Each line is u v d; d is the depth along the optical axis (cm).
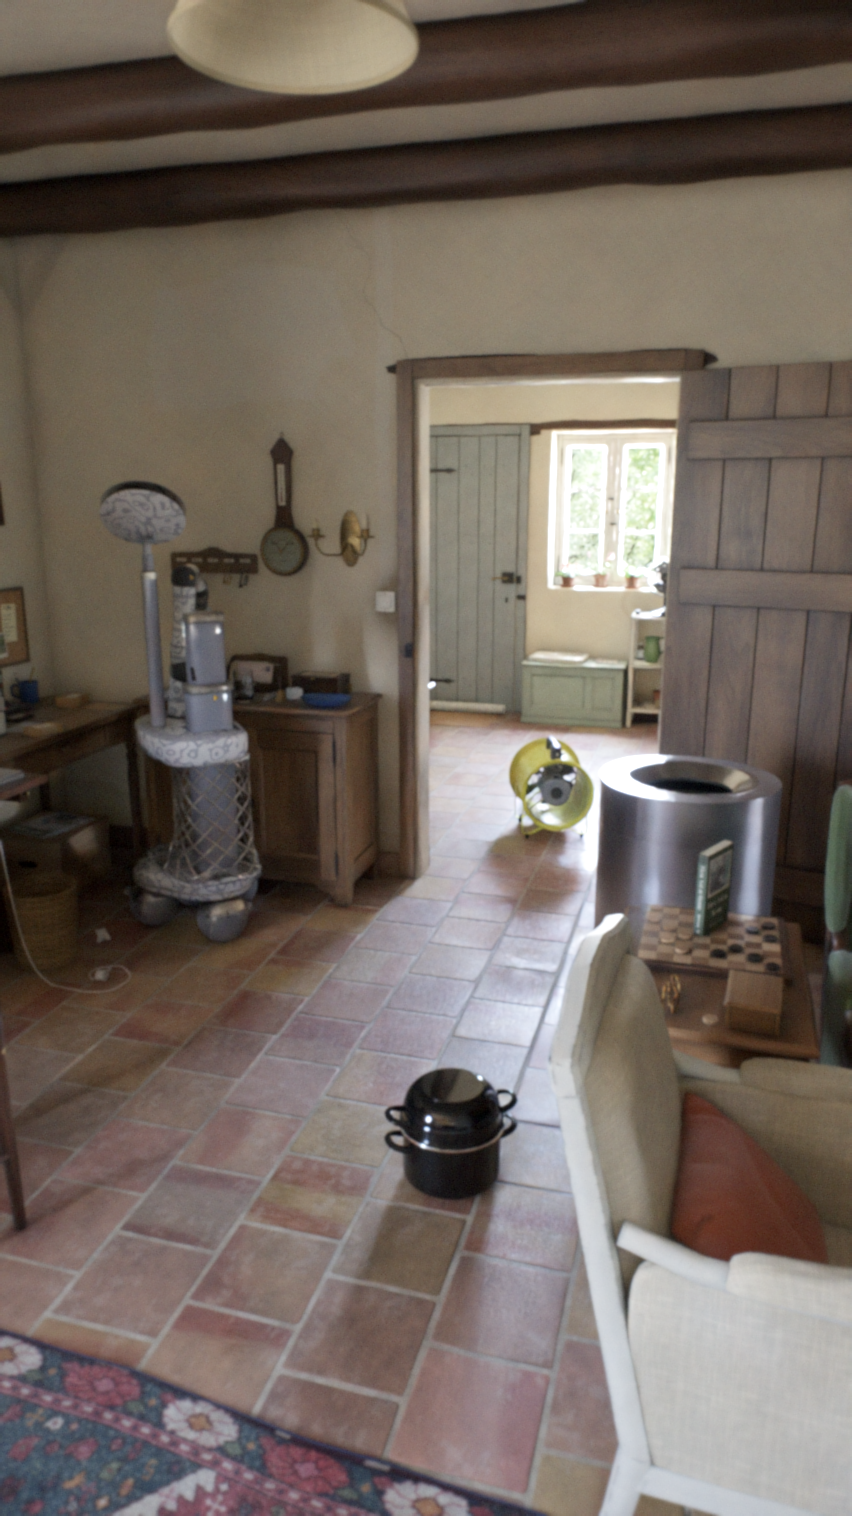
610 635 757.2
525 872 456.0
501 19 239.1
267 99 258.7
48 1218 238.7
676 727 393.2
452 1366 198.3
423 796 445.1
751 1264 134.1
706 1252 147.1
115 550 451.5
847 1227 180.5
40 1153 262.2
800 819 376.4
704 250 359.0
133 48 259.3
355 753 412.8
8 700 445.1
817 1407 135.7
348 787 405.1
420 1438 183.1
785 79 279.1
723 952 226.9
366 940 387.0
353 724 405.6
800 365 343.5
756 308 358.9
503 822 525.3
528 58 238.8
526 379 386.2
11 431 435.0
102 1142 266.7
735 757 383.9
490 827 517.4
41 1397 190.6
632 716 762.5
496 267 379.3
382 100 252.4
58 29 248.7
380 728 437.2
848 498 344.7
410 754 433.0
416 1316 210.2
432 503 765.9
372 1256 226.8
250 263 404.2
